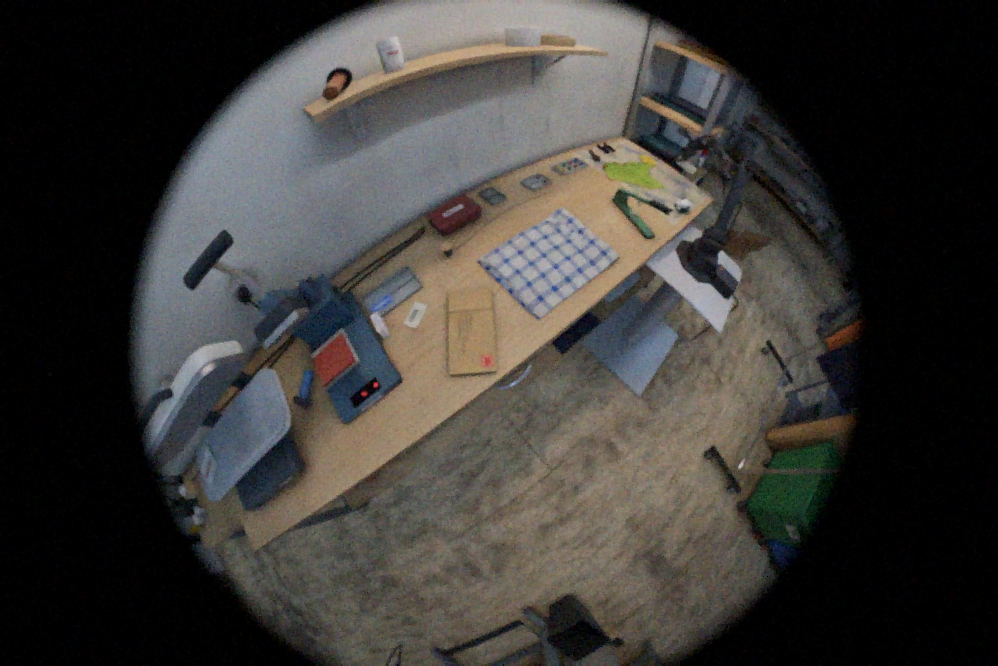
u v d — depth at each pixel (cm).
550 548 118.8
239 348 43.5
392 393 64.2
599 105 79.6
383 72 32.3
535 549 119.2
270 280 59.9
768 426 126.6
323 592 103.8
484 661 86.5
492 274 73.6
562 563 114.6
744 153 241.7
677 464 128.8
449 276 74.7
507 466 137.4
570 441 140.0
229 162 27.7
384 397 63.9
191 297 39.1
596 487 129.8
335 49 23.8
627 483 128.7
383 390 62.4
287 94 25.9
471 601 107.2
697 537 108.5
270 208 44.8
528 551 119.0
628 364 151.2
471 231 80.2
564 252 75.1
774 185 209.1
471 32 34.6
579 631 85.0
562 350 135.9
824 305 156.8
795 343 145.9
